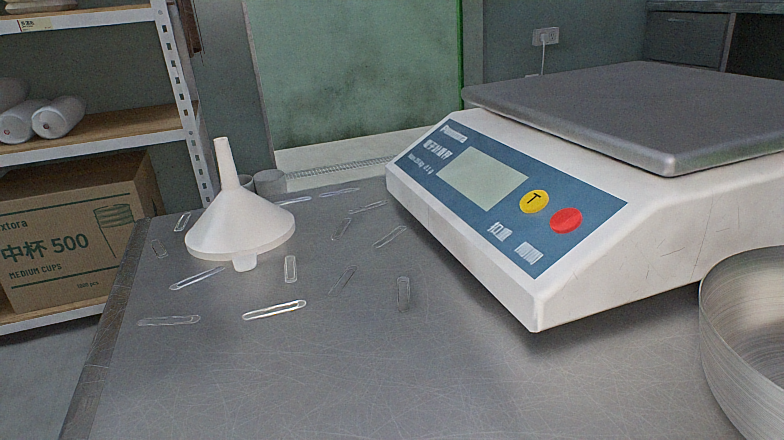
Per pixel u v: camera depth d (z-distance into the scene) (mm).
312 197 606
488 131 497
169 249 509
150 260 490
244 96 2076
